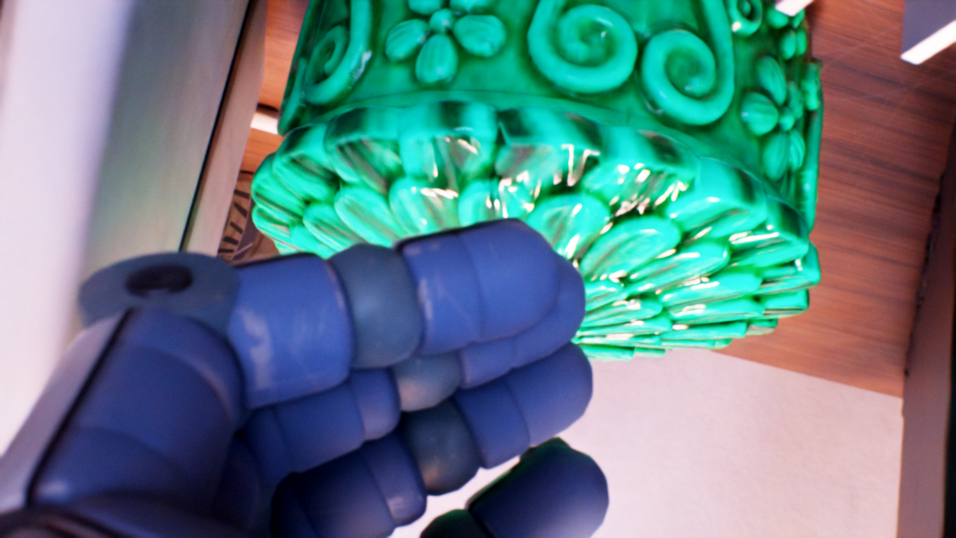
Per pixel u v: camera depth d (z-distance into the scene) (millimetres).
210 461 80
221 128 199
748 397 455
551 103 161
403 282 100
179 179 160
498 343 118
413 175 167
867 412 467
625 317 189
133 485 70
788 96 181
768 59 177
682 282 181
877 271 320
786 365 424
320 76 182
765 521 441
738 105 172
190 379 82
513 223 107
